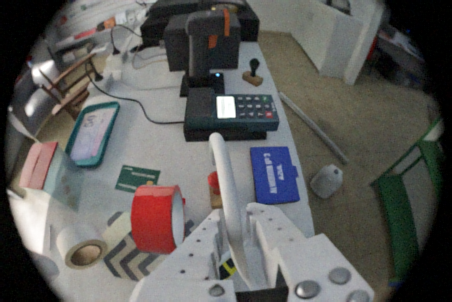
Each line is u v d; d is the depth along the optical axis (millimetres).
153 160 364
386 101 2040
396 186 1212
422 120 1937
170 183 340
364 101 1966
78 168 347
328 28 1688
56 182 324
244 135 376
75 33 2107
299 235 71
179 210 292
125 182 336
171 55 467
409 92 2345
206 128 360
